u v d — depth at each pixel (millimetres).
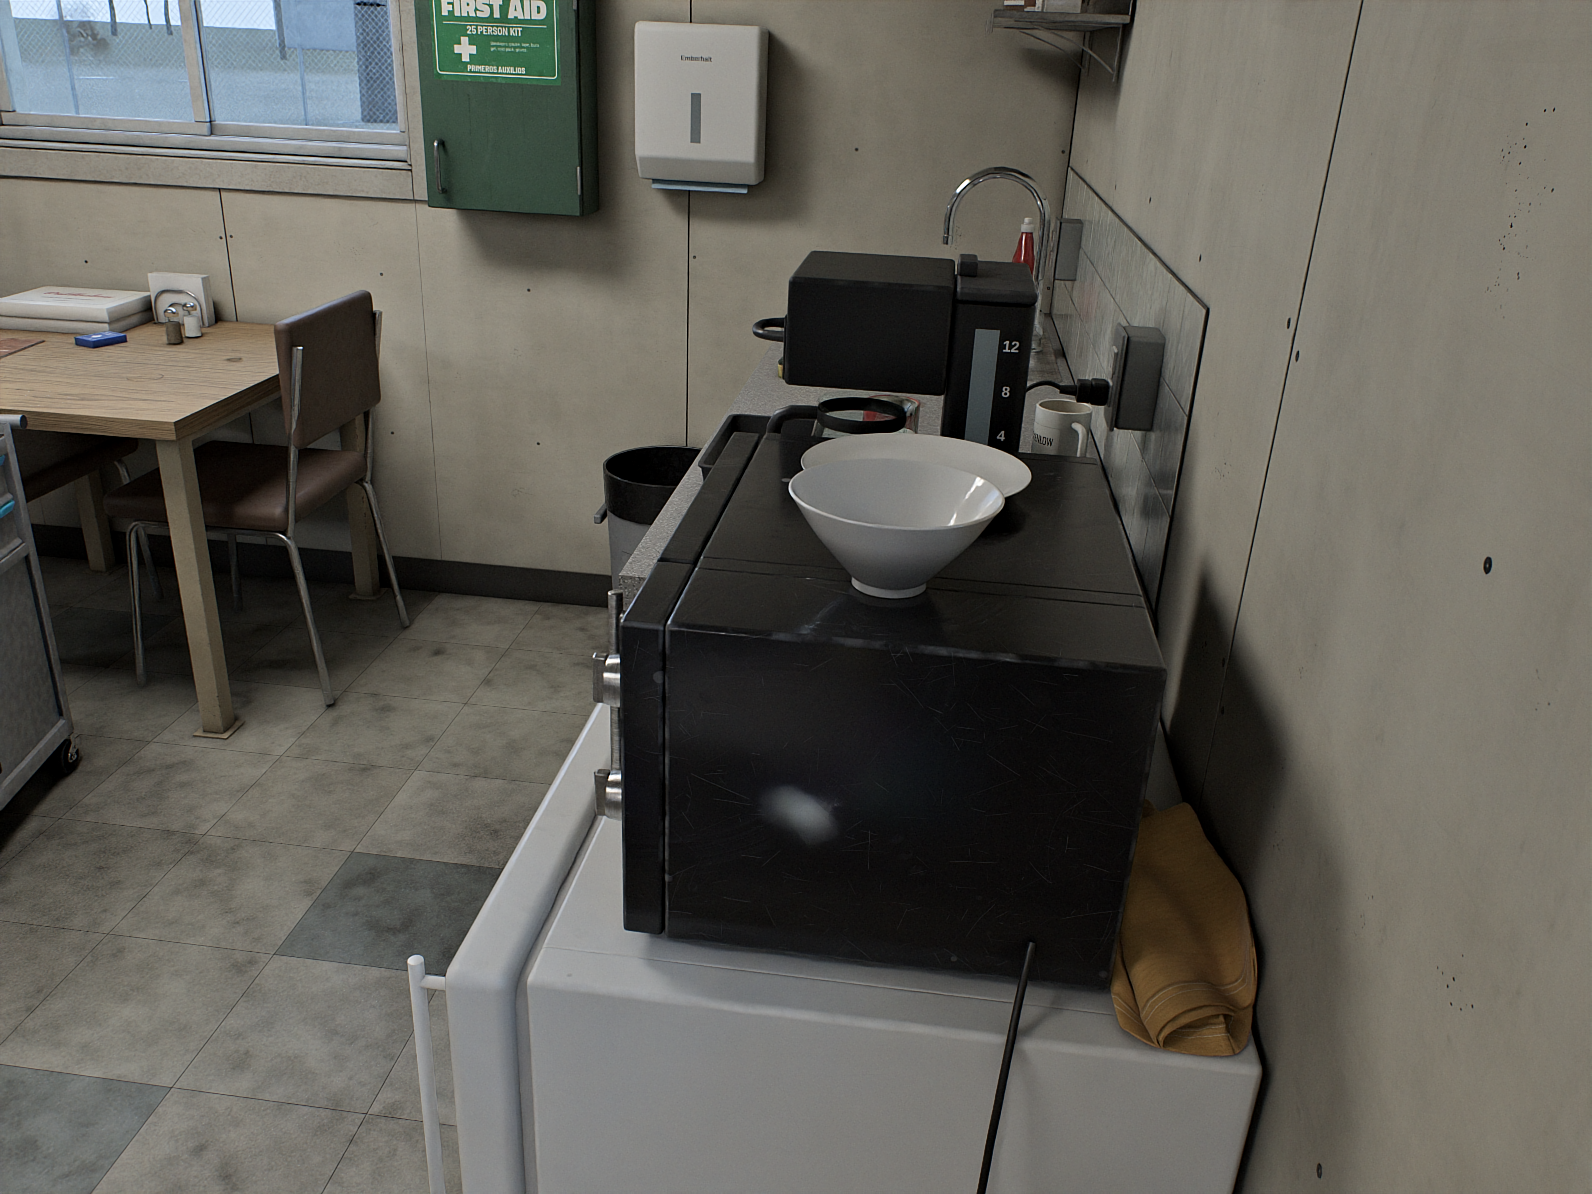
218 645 2752
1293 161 997
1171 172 1546
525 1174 989
